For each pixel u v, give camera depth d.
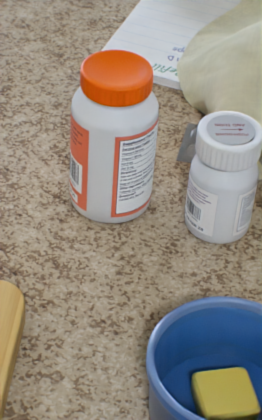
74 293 0.588
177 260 0.615
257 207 0.658
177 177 0.678
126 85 0.574
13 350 0.530
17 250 0.614
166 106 0.742
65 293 0.588
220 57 0.697
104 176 0.609
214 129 0.592
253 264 0.616
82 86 0.587
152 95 0.601
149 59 0.777
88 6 0.851
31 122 0.717
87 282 0.596
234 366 0.544
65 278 0.597
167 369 0.535
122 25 0.815
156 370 0.498
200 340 0.540
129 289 0.593
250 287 0.600
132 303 0.585
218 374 0.521
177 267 0.610
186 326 0.528
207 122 0.597
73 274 0.600
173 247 0.624
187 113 0.737
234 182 0.595
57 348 0.555
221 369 0.524
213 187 0.597
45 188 0.661
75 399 0.528
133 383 0.539
